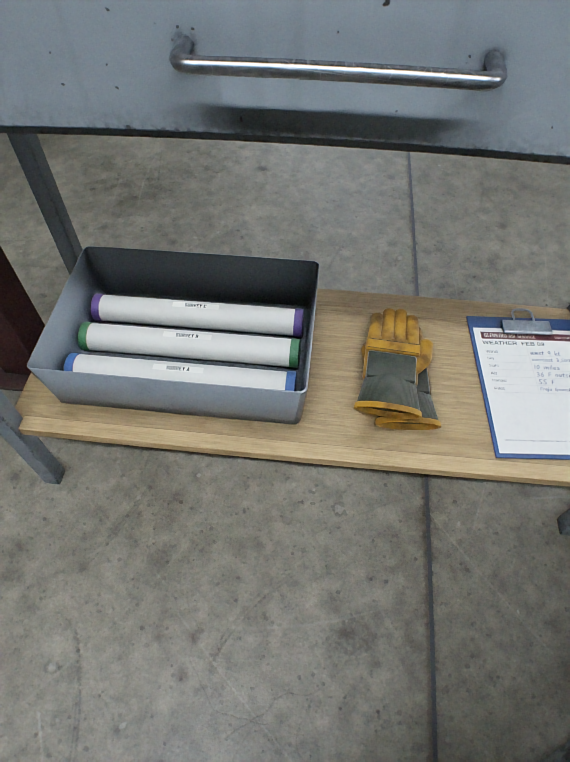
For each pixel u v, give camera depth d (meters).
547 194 1.645
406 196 1.632
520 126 0.351
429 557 0.993
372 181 1.677
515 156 0.390
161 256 0.996
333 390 0.948
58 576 0.973
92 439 0.903
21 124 0.389
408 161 1.743
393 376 0.904
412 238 1.517
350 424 0.908
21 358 1.168
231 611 0.939
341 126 0.367
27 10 0.321
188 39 0.325
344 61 0.330
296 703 0.854
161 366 0.908
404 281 1.416
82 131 0.412
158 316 0.992
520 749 0.811
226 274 1.014
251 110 0.364
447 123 0.356
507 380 0.953
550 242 1.511
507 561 0.987
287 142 0.403
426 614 0.934
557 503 1.053
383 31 0.313
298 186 1.661
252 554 0.998
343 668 0.885
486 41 0.310
